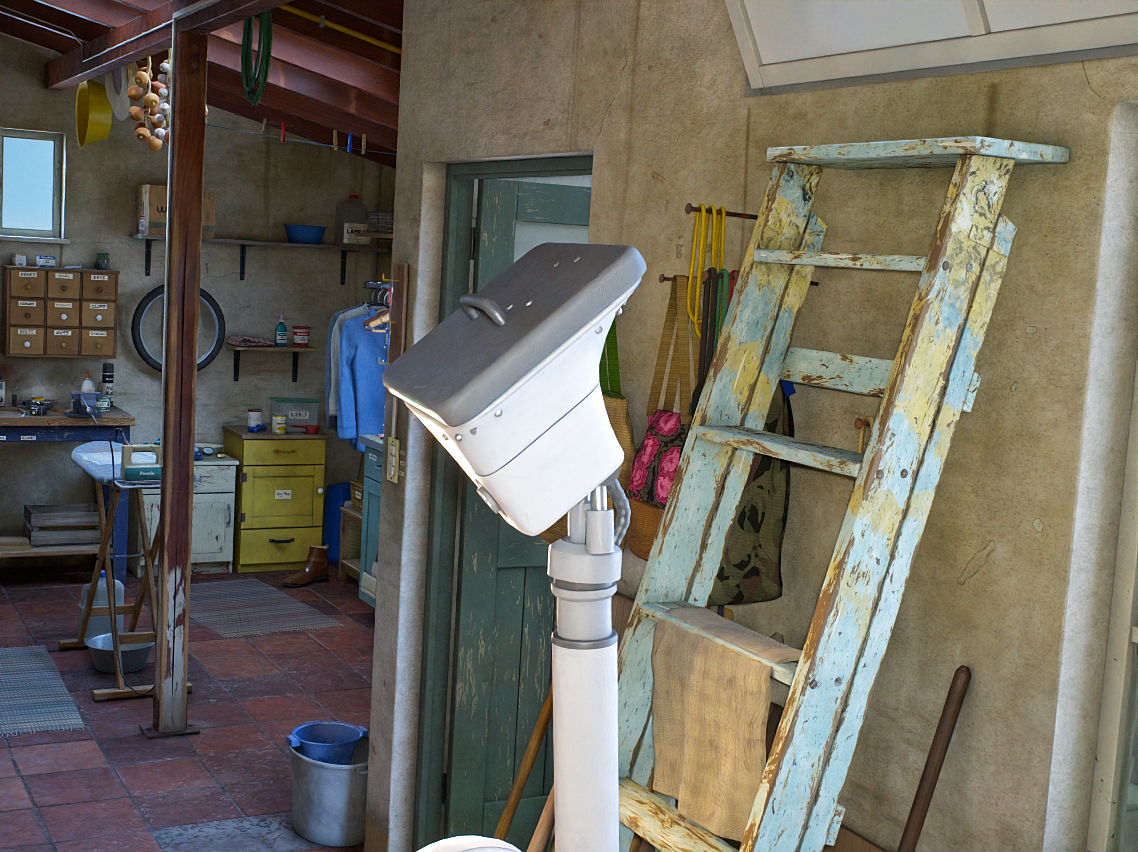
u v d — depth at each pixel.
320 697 5.944
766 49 2.641
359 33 5.408
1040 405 2.078
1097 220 1.990
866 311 2.406
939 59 2.269
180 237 5.182
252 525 8.022
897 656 2.341
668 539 2.314
